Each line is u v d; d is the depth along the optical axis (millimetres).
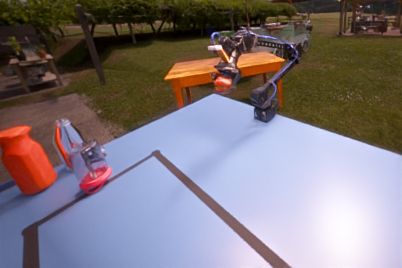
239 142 782
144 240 443
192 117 1010
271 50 4899
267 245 421
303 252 405
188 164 675
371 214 474
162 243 435
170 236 449
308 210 492
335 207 496
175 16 8735
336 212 484
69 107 2880
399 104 2414
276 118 955
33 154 567
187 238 443
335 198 521
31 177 564
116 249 428
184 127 917
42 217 511
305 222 464
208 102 1188
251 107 1090
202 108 1110
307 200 519
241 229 456
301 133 821
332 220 465
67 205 541
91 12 5498
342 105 2488
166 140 821
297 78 3628
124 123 2320
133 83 3915
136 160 709
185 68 2171
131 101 2989
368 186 552
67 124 643
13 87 4082
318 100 2631
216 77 715
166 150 756
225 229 458
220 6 9519
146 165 681
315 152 701
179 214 499
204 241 435
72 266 402
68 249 433
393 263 379
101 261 408
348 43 7744
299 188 557
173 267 391
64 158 650
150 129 915
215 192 558
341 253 400
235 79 674
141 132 893
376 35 10205
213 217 487
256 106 950
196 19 8600
